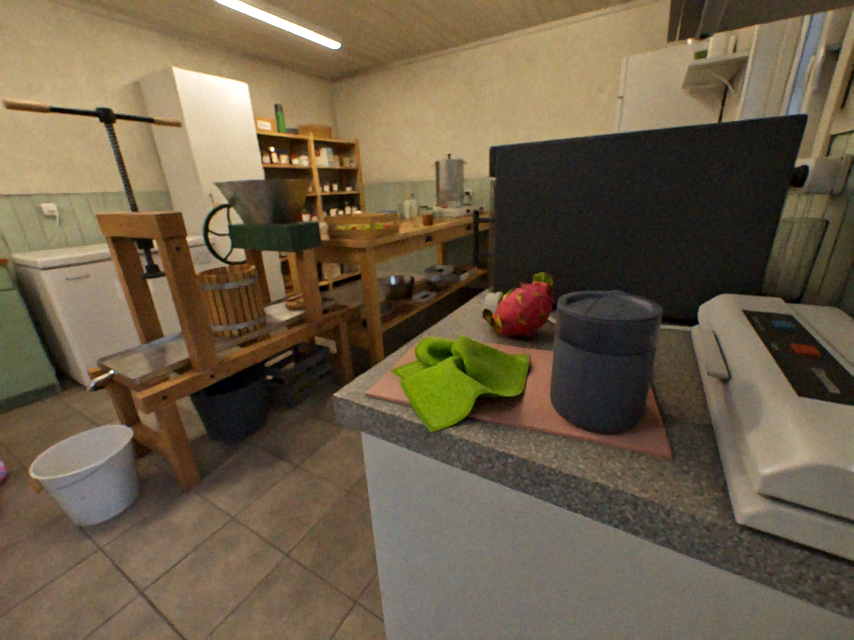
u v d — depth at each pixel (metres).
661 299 0.593
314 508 1.375
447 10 2.778
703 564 0.273
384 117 4.142
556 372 0.360
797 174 0.740
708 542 0.266
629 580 0.310
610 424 0.334
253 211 1.781
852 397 0.270
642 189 0.560
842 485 0.214
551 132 3.333
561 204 0.625
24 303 2.095
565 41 3.072
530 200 0.649
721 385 0.355
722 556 0.264
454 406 0.390
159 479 1.554
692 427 0.356
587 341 0.318
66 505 1.295
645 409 0.380
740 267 0.529
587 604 0.341
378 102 4.123
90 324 2.228
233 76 3.364
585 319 0.314
